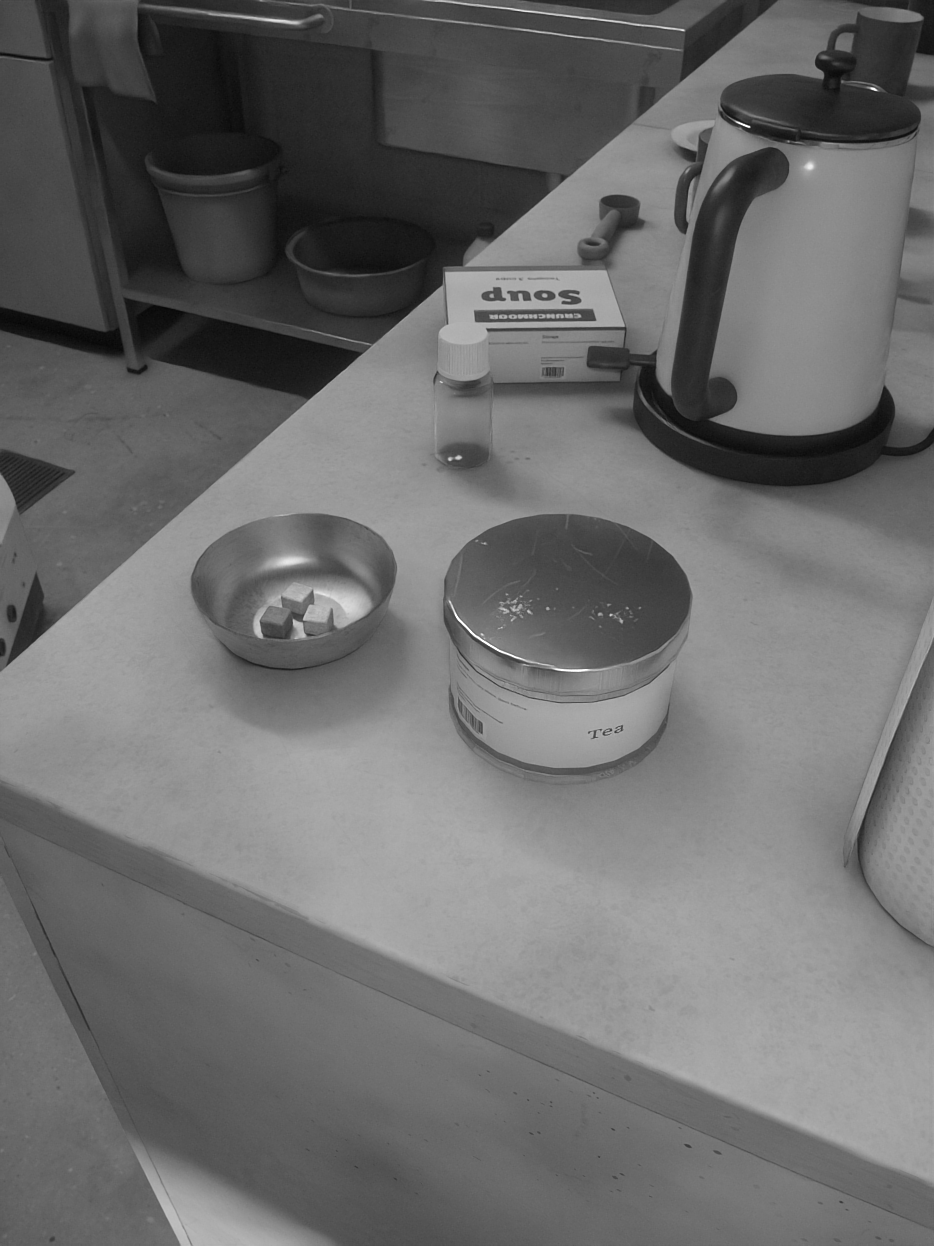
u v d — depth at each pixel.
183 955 0.564
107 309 2.590
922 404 0.805
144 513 2.222
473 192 2.636
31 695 0.573
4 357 2.717
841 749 0.549
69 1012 0.711
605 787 0.530
